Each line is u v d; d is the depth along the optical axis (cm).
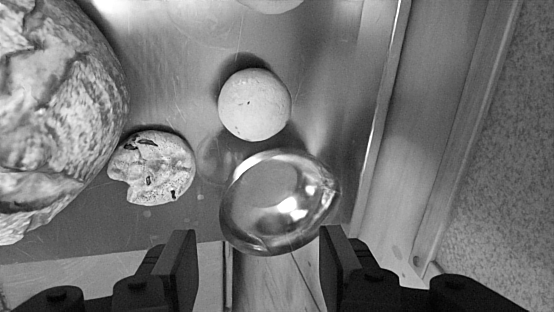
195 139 37.1
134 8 30.1
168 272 11.4
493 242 24.2
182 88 34.4
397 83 34.2
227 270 79.8
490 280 24.6
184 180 37.2
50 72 23.1
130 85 33.0
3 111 22.0
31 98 22.4
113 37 30.7
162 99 34.4
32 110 22.5
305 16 34.2
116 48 31.2
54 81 23.0
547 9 19.4
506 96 22.4
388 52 32.4
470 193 25.8
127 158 34.4
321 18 34.7
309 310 57.0
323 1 34.0
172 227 41.1
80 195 36.5
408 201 34.1
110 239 39.7
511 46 21.7
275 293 71.4
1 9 21.3
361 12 35.4
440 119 29.7
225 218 39.9
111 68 27.2
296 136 39.9
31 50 22.0
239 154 39.1
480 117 23.9
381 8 32.5
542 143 20.5
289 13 33.7
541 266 21.0
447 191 27.0
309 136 40.3
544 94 20.1
